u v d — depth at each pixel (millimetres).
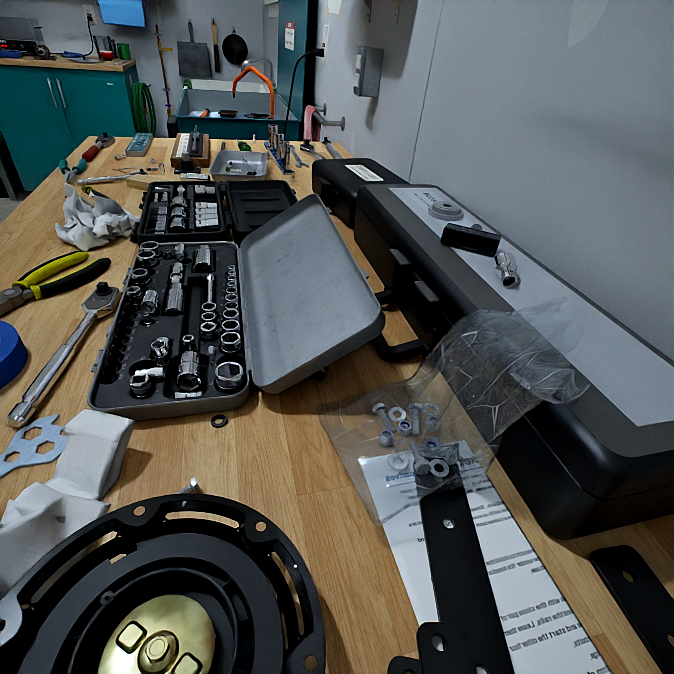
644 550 305
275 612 227
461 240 489
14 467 319
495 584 278
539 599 272
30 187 2918
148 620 213
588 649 251
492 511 321
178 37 3056
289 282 506
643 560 294
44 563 219
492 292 403
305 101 1862
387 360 455
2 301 469
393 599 266
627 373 315
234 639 208
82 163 903
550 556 296
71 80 2601
